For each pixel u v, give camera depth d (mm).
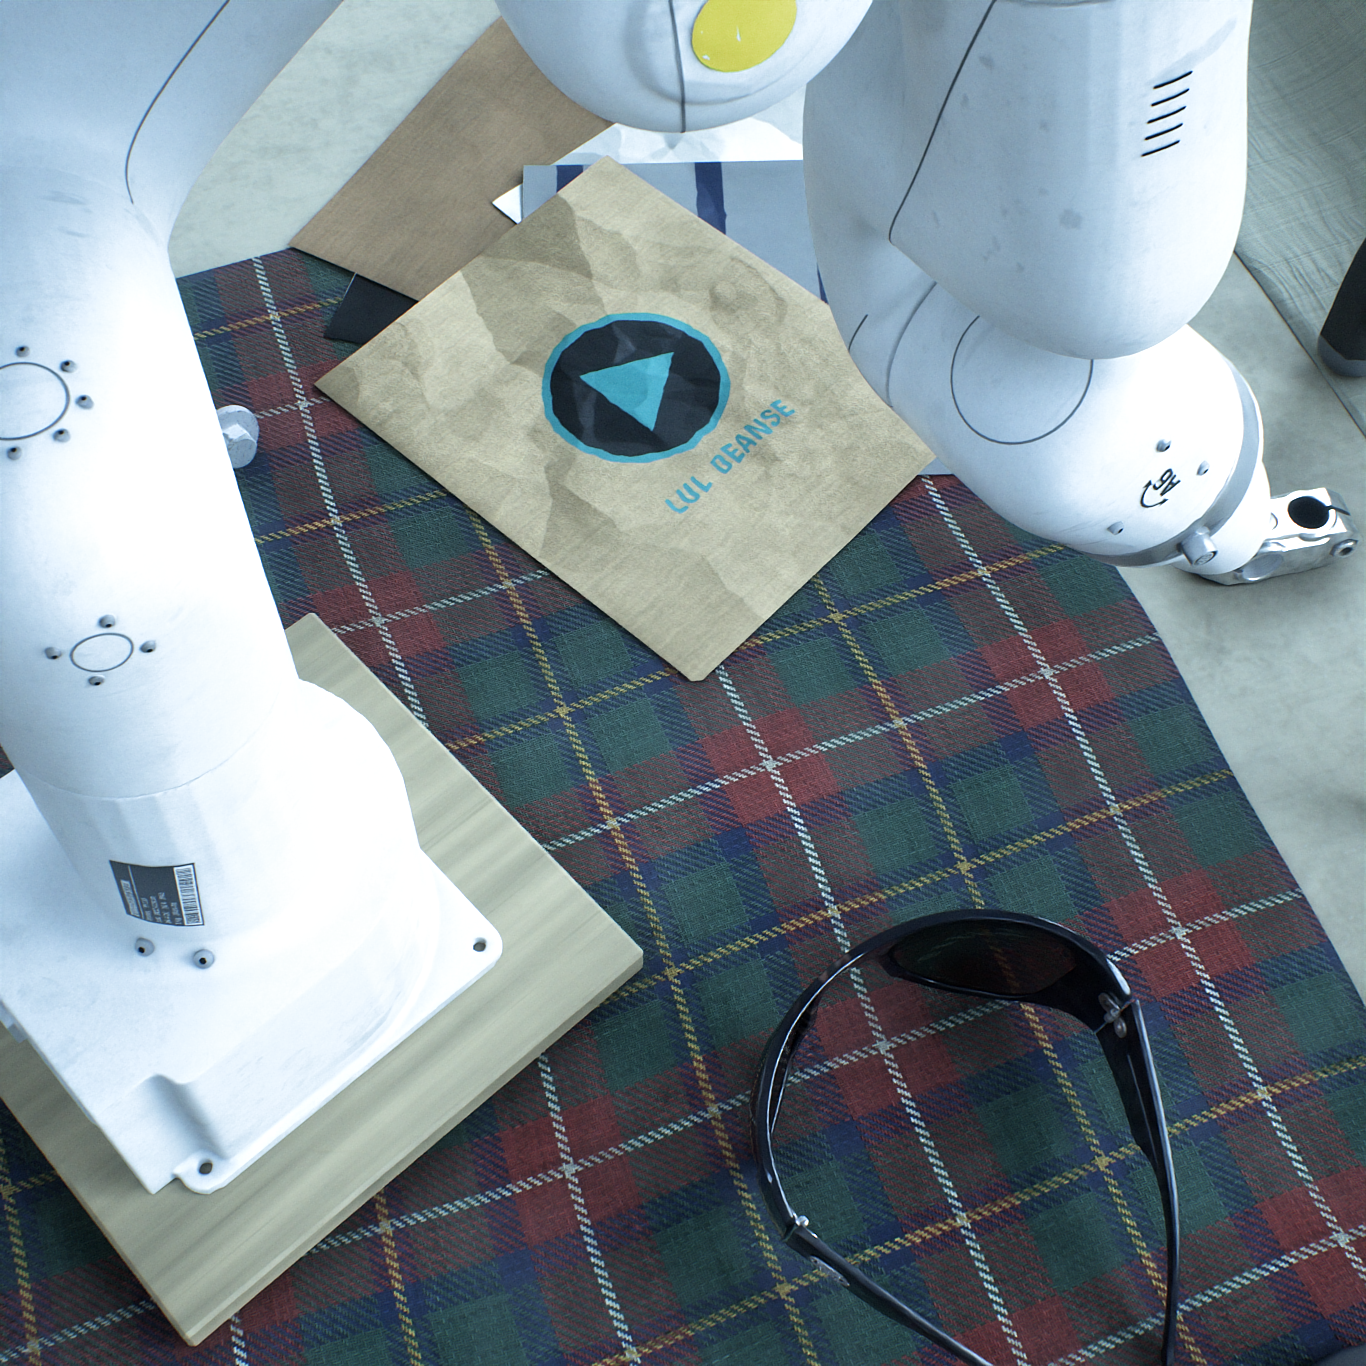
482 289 830
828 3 354
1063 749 716
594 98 363
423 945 640
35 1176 627
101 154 473
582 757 712
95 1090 551
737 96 365
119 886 537
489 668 732
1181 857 693
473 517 770
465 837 679
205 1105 570
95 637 425
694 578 754
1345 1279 614
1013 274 462
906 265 552
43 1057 565
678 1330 603
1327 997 665
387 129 889
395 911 593
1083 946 613
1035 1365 599
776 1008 661
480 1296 608
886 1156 634
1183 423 539
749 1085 646
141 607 426
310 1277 611
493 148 880
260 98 899
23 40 454
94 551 414
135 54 462
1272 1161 634
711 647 736
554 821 698
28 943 575
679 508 772
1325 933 678
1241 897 685
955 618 747
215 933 563
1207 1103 645
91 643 426
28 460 411
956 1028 658
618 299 825
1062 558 763
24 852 591
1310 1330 606
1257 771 714
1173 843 696
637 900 682
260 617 476
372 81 906
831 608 749
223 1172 610
